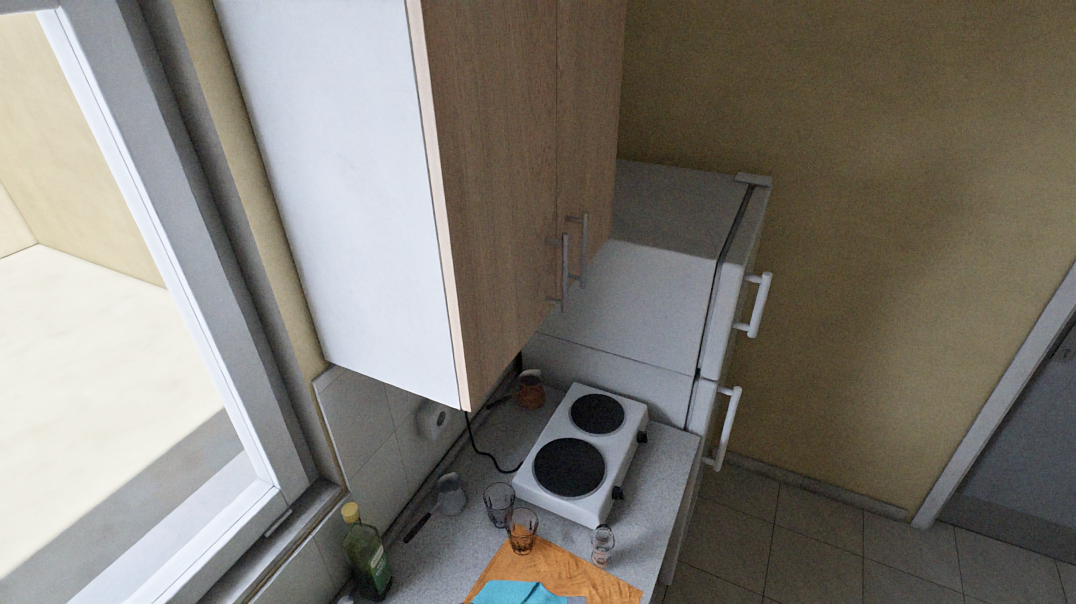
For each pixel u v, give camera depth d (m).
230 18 0.664
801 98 1.658
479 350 0.843
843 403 2.132
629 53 1.815
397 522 1.327
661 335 1.464
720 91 1.749
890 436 2.114
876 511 2.314
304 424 1.052
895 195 1.679
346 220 0.762
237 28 0.668
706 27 1.674
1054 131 1.435
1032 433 1.924
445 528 1.334
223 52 0.692
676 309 1.400
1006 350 1.766
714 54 1.702
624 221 1.455
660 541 1.291
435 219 0.688
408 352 0.859
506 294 0.883
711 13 1.648
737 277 1.277
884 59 1.518
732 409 1.528
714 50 1.696
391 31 0.572
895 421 2.072
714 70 1.726
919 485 2.169
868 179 1.690
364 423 1.130
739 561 2.173
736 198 1.555
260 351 0.932
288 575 1.029
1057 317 1.642
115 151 0.669
